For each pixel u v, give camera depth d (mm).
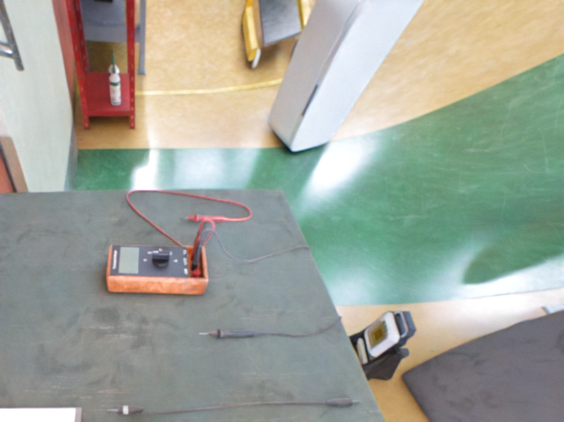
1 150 952
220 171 2159
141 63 2813
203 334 532
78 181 2078
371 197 2023
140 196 714
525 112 2202
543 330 1071
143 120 2502
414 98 2442
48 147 1336
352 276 1693
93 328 535
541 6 2581
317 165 2207
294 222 678
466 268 1703
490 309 1575
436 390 1265
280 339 529
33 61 1217
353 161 2211
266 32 2820
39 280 586
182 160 2219
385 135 2309
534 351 1081
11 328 533
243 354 514
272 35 2795
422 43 2681
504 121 2197
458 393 1209
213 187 2064
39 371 494
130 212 685
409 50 2677
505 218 1846
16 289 575
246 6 3017
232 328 539
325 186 2091
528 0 2631
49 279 588
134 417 459
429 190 2012
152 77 2842
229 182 2096
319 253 1776
